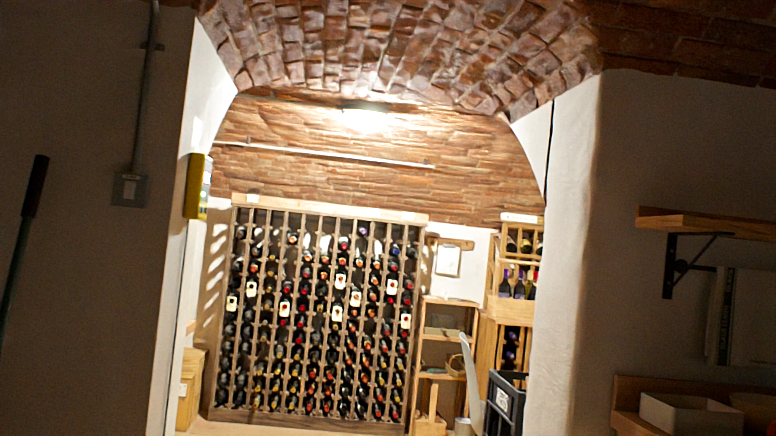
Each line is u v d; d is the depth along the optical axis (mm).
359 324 4462
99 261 1503
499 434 2357
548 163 2032
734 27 1534
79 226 1502
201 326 4405
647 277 1620
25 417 1479
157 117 1524
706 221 1368
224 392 4204
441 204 4421
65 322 1493
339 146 3919
